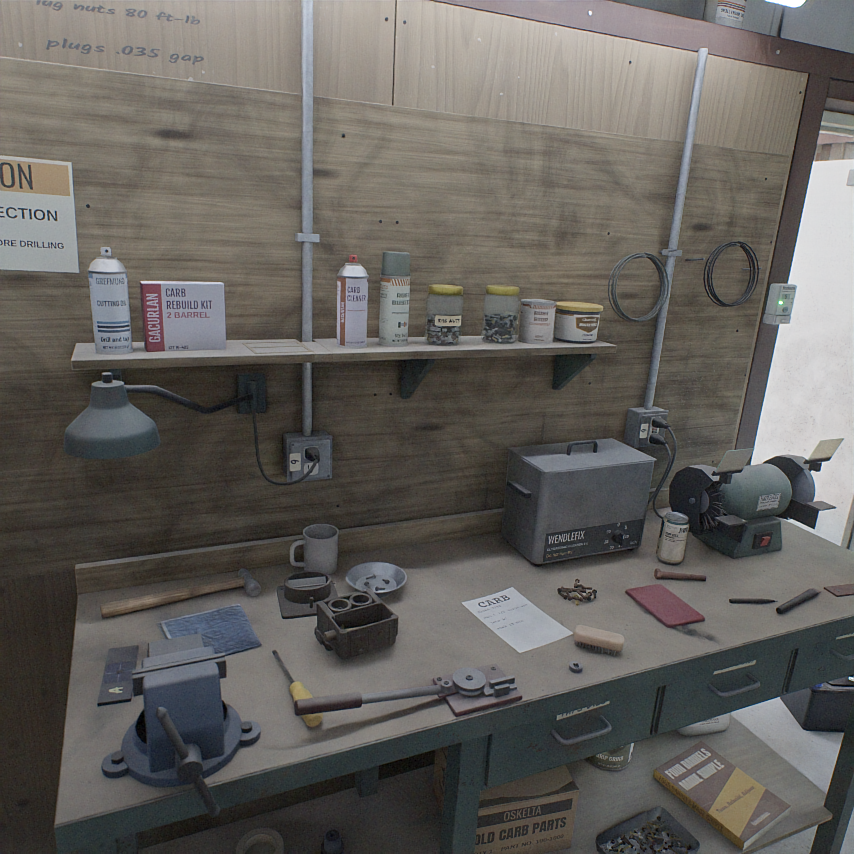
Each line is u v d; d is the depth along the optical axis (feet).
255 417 4.935
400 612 4.670
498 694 3.820
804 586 5.319
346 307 4.652
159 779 3.147
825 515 10.121
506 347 5.111
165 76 4.196
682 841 5.671
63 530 4.741
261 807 6.126
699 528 5.618
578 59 5.229
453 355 4.919
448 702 3.774
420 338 5.302
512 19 4.938
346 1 4.474
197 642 3.521
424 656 4.211
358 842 5.556
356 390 5.303
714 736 6.950
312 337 5.040
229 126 4.413
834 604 5.077
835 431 9.888
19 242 4.143
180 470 4.942
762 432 11.090
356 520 5.642
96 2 3.954
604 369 6.205
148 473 4.857
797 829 5.907
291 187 4.673
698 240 6.198
